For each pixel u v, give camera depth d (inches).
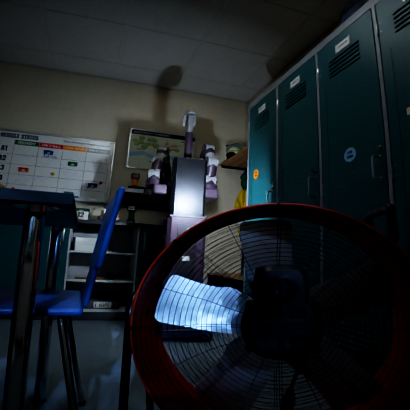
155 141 134.39
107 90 132.32
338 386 31.34
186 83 136.27
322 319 30.35
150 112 136.23
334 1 87.12
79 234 119.62
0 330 82.40
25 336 25.11
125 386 29.26
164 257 32.86
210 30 102.09
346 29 59.95
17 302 25.34
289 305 28.06
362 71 55.21
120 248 123.13
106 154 127.25
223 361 33.64
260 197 85.18
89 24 100.59
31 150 119.15
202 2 90.20
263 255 34.30
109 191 125.06
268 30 101.03
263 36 104.10
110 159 127.39
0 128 117.67
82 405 43.54
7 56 118.30
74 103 127.42
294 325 27.69
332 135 61.26
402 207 45.29
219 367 33.52
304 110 70.75
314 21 95.68
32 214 26.73
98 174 125.07
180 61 120.33
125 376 29.56
